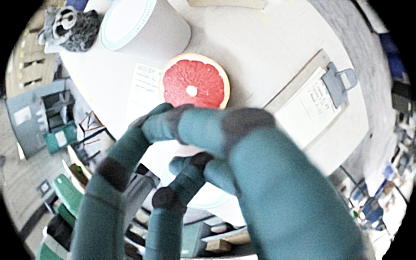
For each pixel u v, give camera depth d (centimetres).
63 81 109.0
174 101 17.3
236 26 14.8
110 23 7.3
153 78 21.5
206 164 7.4
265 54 16.2
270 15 12.1
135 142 5.4
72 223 16.2
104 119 29.0
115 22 7.3
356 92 12.0
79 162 77.2
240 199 5.4
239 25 14.6
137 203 45.9
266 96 19.5
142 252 151.5
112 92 24.6
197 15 14.7
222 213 36.4
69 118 163.4
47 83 68.6
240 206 5.3
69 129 161.7
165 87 16.2
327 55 11.4
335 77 12.0
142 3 6.2
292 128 19.4
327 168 22.3
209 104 17.3
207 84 15.8
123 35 8.2
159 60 18.3
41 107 74.8
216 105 17.4
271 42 14.9
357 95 12.2
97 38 17.6
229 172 6.4
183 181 6.8
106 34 8.2
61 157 154.5
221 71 14.8
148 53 13.4
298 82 15.9
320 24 9.0
